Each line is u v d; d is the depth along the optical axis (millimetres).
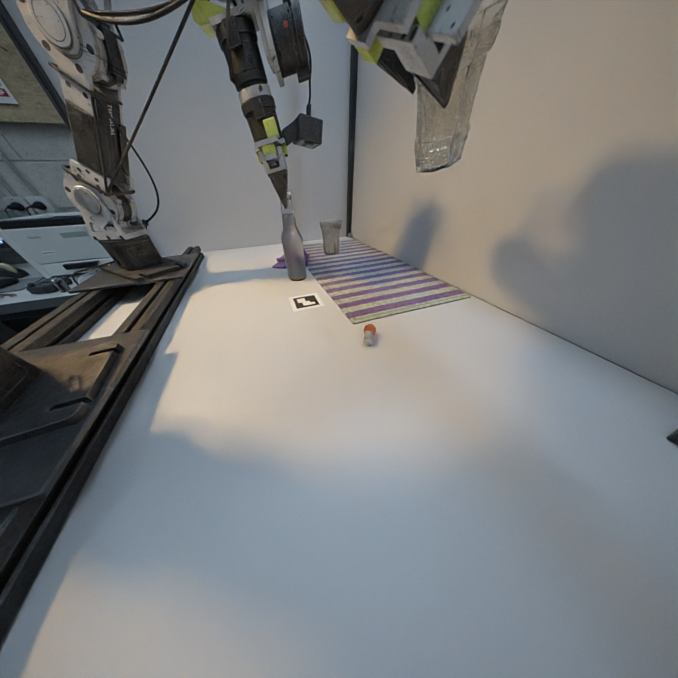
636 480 170
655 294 234
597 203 257
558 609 120
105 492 171
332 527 151
